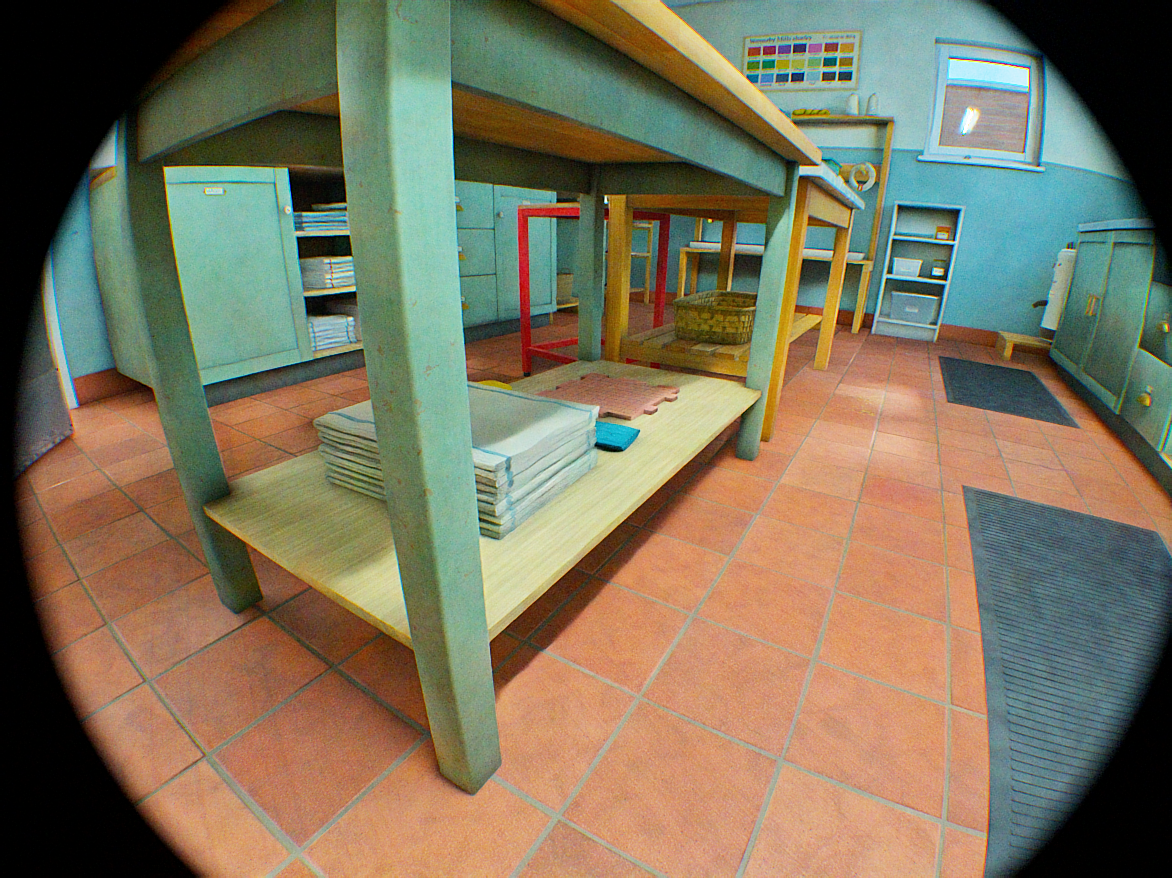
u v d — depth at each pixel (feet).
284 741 2.021
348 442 2.522
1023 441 5.698
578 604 2.956
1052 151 9.587
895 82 10.746
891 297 12.427
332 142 2.616
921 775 1.955
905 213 11.622
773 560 3.414
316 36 1.079
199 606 2.736
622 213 5.325
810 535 3.714
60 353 5.511
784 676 2.487
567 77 1.485
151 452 4.655
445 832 1.737
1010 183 10.304
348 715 2.180
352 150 1.059
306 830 1.681
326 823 1.719
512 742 2.114
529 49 1.321
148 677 2.226
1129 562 3.315
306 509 2.451
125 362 5.900
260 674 2.342
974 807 1.792
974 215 10.924
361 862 1.600
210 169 5.052
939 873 1.564
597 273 5.145
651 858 1.682
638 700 2.351
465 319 9.080
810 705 2.321
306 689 2.290
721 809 1.857
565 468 2.723
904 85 10.676
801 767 2.027
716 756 2.075
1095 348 6.980
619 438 3.254
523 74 1.330
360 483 2.589
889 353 10.100
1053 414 6.738
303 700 2.230
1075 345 7.942
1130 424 5.464
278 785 1.832
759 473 4.677
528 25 1.291
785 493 4.322
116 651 2.333
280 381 6.639
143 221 1.907
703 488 4.364
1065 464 5.093
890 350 10.423
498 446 2.277
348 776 1.909
